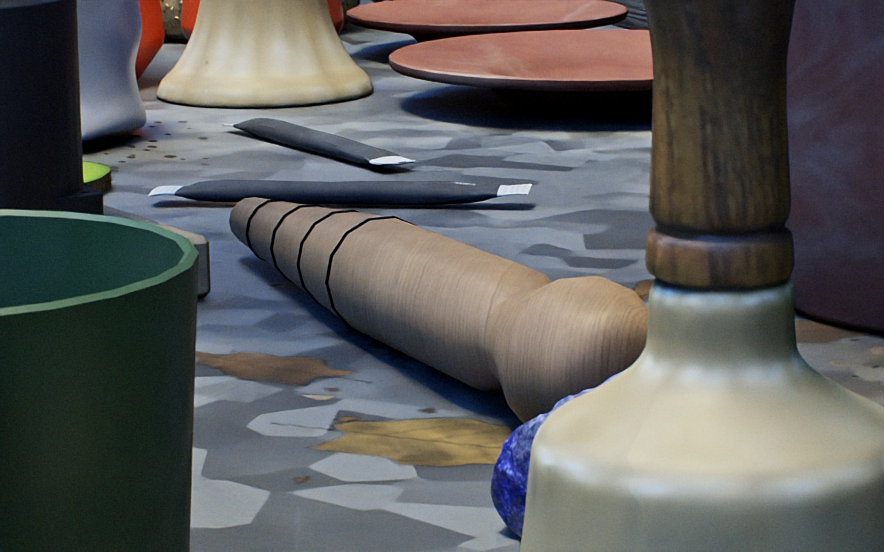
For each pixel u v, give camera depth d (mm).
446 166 804
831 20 548
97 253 383
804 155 568
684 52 281
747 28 279
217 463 478
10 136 596
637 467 279
